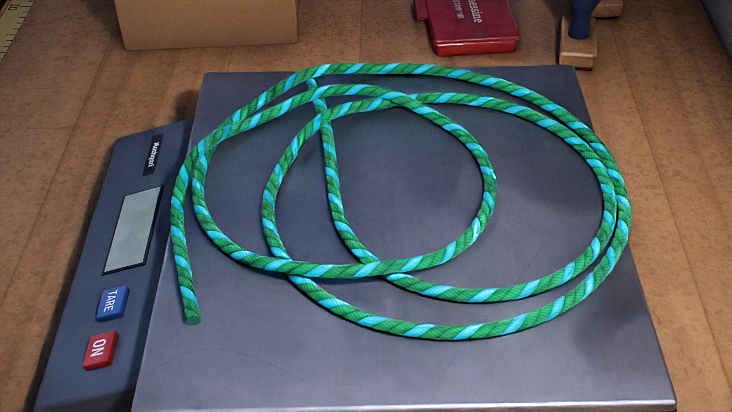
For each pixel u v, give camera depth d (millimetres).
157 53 810
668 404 461
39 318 586
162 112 746
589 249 530
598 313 504
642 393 465
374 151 611
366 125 632
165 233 583
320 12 857
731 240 627
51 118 742
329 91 637
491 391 467
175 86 772
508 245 544
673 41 810
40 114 747
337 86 638
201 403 465
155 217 597
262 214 558
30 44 825
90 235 607
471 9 823
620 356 482
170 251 545
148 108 750
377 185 586
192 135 628
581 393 466
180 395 469
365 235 553
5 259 625
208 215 558
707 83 762
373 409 462
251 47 815
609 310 506
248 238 552
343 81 672
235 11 794
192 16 795
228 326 502
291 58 801
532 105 646
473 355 484
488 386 470
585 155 595
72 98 762
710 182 671
